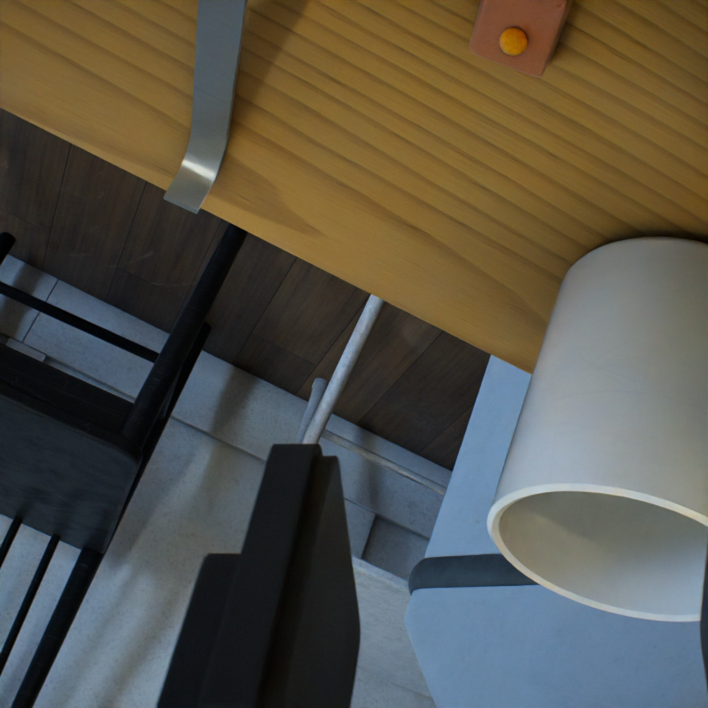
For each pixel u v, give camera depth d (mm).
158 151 413
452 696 906
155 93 387
